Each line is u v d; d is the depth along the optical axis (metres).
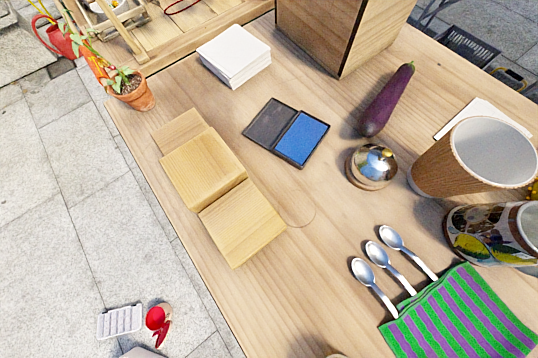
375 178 0.301
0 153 1.398
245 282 0.293
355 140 0.367
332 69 0.412
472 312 0.266
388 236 0.306
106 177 1.301
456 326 0.261
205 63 0.439
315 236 0.311
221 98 0.413
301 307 0.279
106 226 1.189
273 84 0.421
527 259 0.222
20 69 1.595
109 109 0.414
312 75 0.425
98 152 1.369
